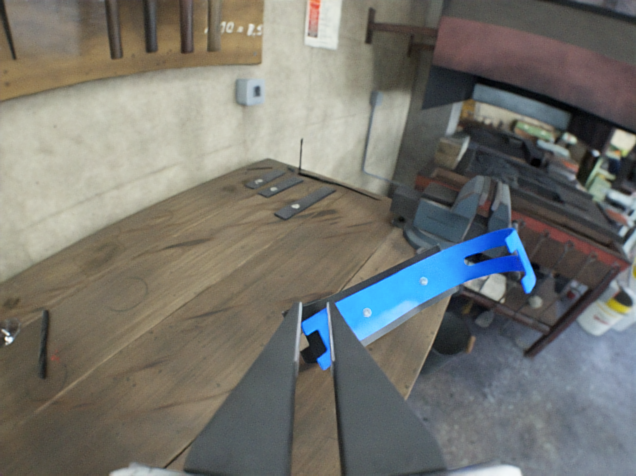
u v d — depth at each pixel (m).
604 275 0.832
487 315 1.233
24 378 0.230
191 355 0.318
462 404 1.029
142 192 0.582
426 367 1.100
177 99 0.550
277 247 0.517
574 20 0.596
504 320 1.449
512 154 1.793
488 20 0.695
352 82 1.142
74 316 0.328
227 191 0.683
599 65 0.550
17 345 0.262
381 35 1.154
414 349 0.355
